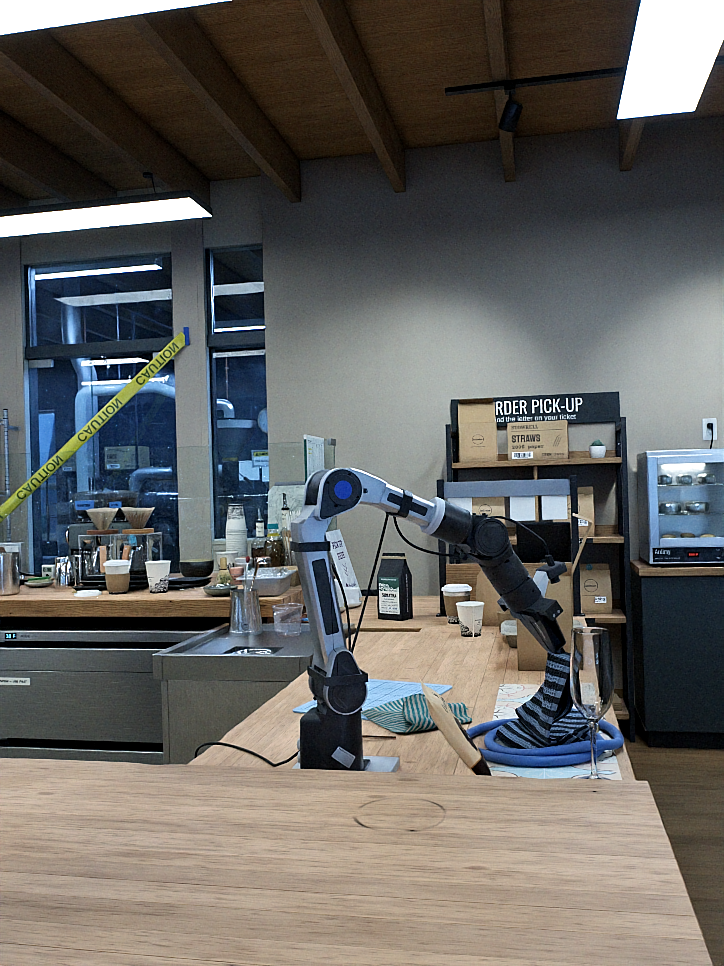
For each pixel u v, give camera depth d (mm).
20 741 2899
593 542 4346
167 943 719
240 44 3678
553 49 3796
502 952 690
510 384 4765
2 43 3221
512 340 4763
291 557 3302
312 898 792
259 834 944
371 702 1709
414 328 4869
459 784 1086
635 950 687
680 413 4591
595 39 3719
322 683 1221
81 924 754
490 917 747
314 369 4983
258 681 2178
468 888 803
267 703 1740
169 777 1144
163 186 4673
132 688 2781
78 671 2821
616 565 4658
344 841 919
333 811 1006
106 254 5420
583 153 4685
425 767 1312
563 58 3879
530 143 4740
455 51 3790
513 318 4761
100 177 5162
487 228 4788
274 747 1437
